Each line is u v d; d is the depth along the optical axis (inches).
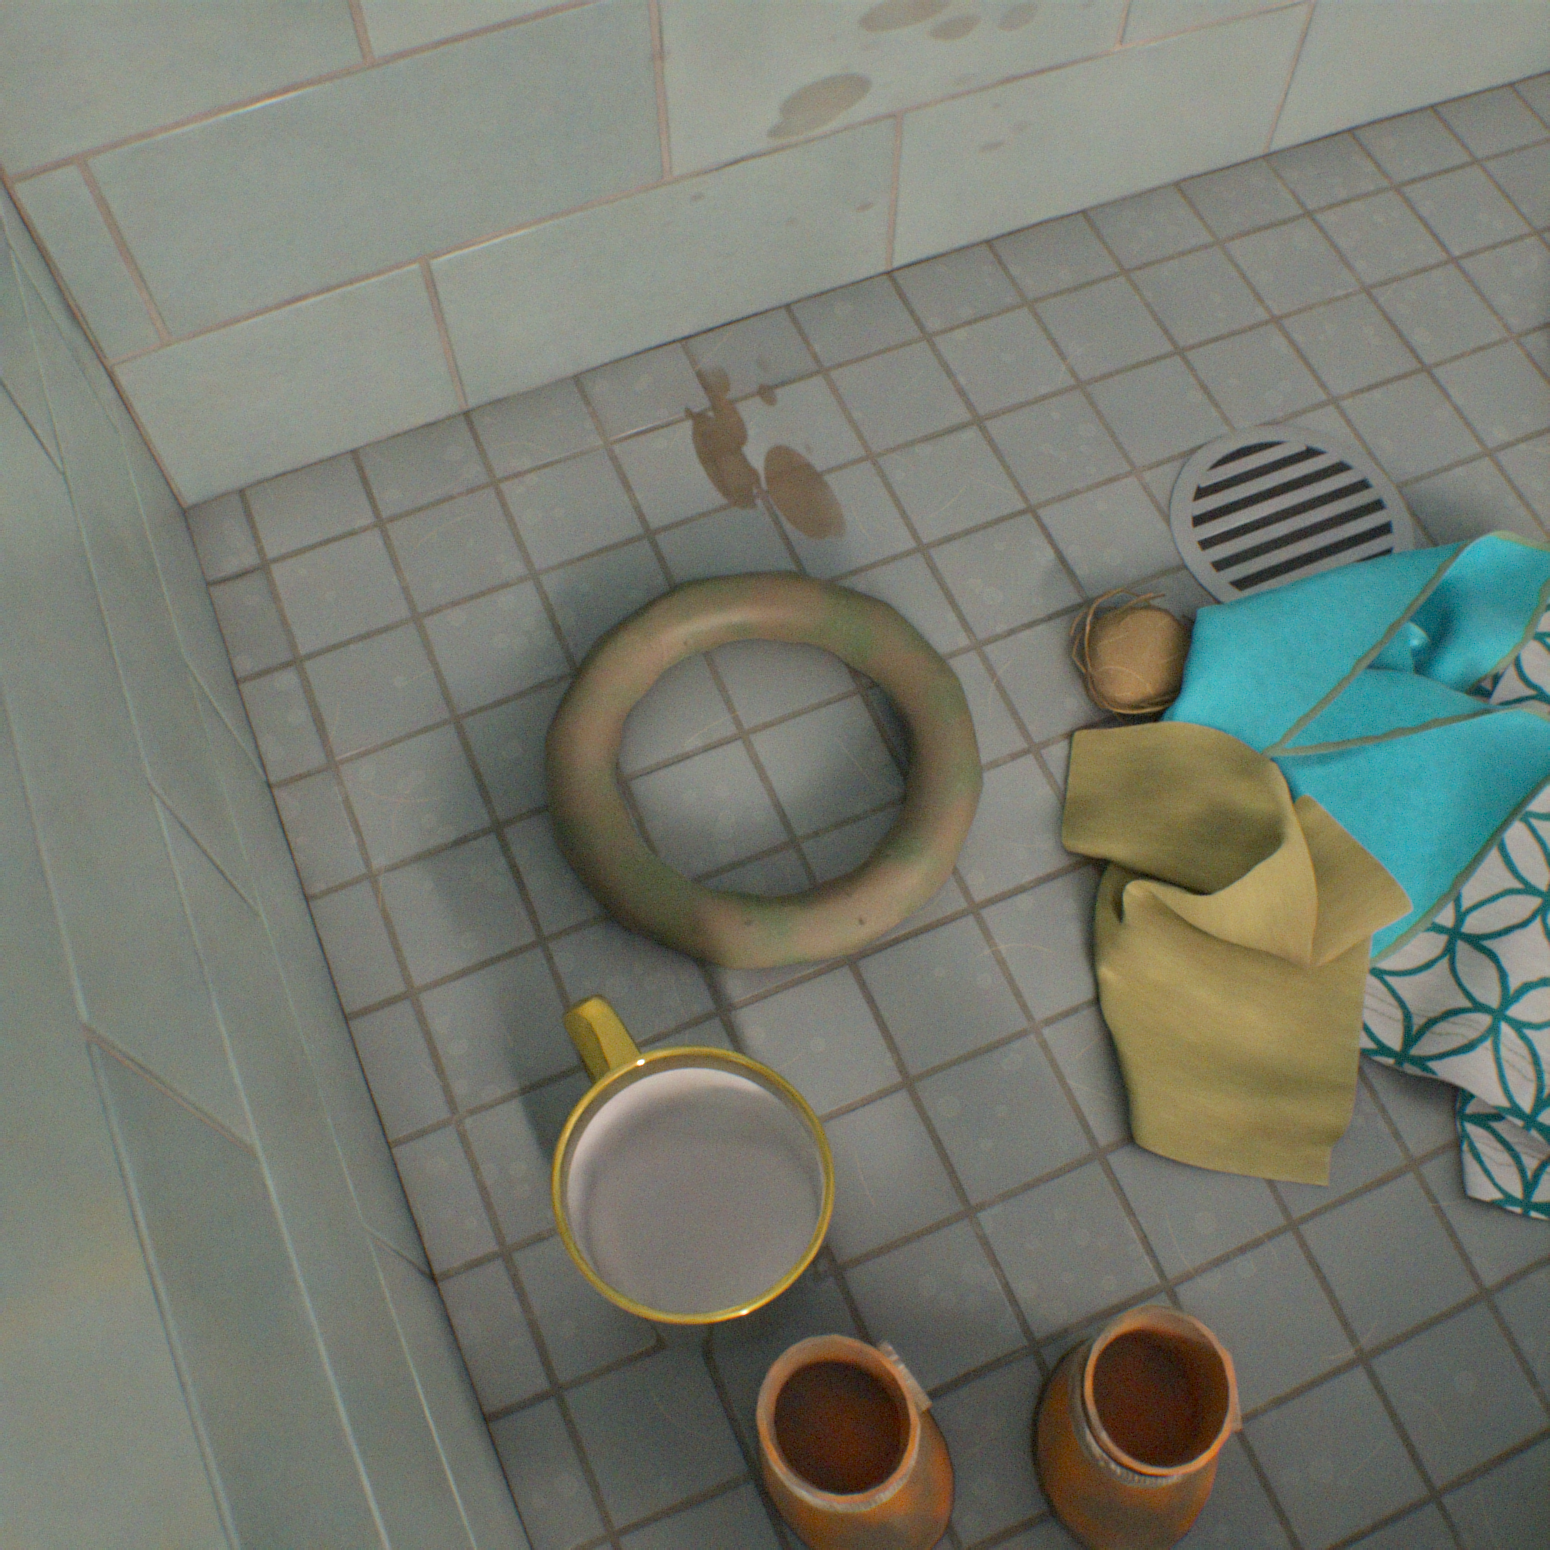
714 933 22.33
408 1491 14.35
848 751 24.61
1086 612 25.35
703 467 26.78
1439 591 25.80
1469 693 25.00
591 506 26.47
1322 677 24.64
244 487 26.67
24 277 18.89
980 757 24.58
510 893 23.59
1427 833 23.85
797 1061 22.56
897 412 27.32
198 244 21.94
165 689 18.42
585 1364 20.80
